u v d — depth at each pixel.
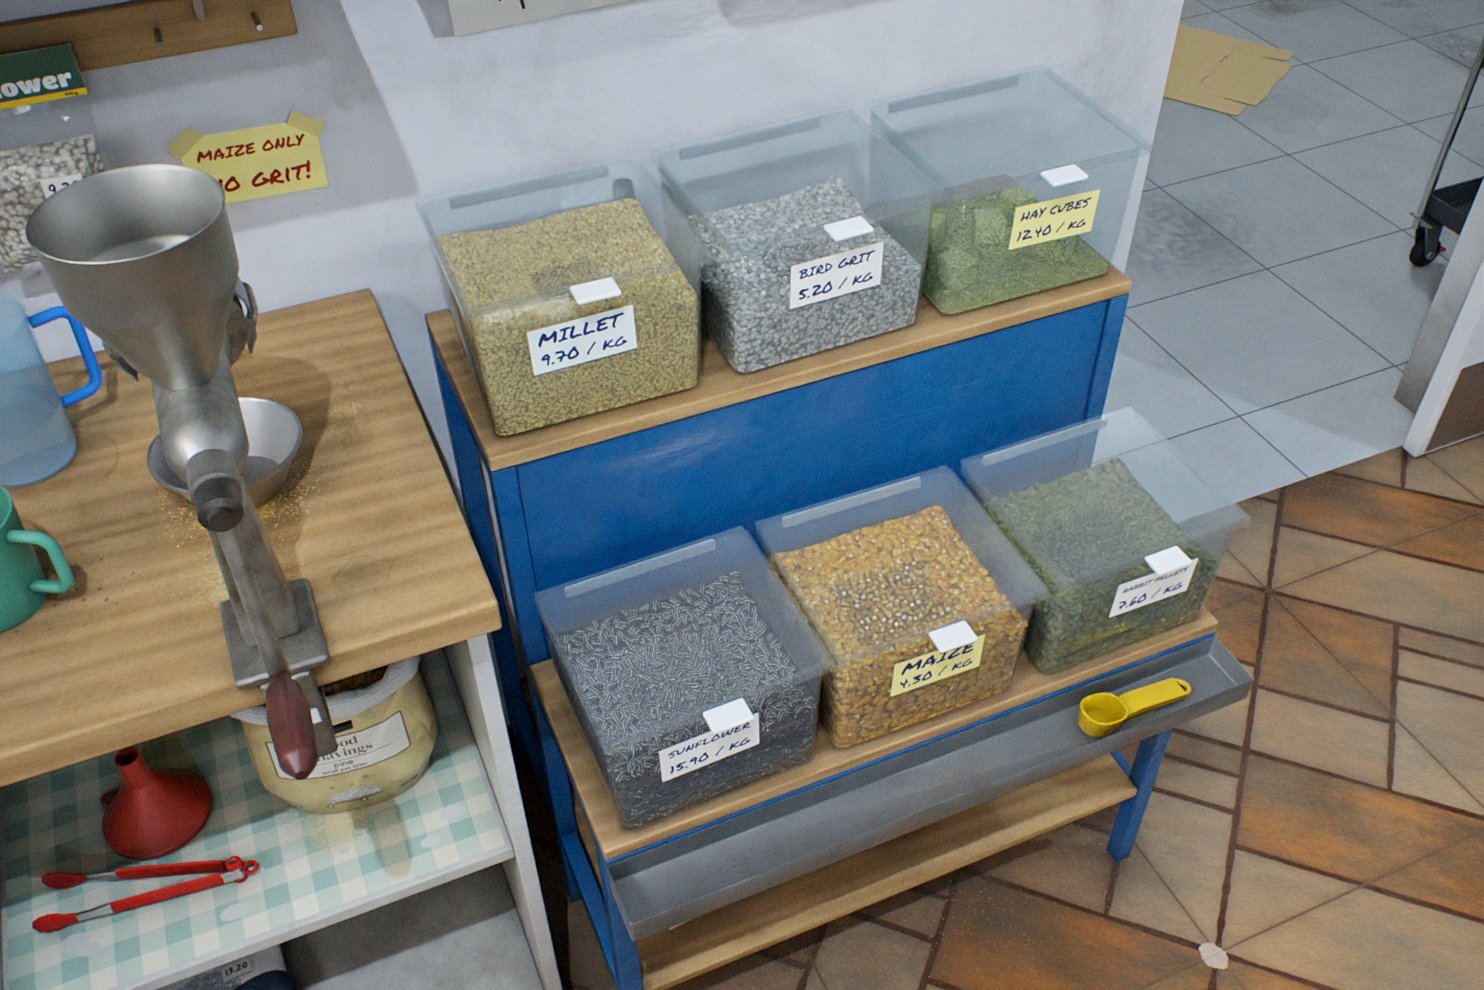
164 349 0.909
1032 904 1.856
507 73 1.362
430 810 1.441
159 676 1.039
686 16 1.403
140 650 1.059
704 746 1.296
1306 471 2.515
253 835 1.420
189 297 0.883
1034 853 1.915
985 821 1.746
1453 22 3.989
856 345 1.433
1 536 1.030
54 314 1.178
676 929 1.636
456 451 1.596
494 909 1.750
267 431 1.220
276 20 1.222
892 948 1.809
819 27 1.475
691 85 1.456
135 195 0.940
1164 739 1.715
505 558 1.413
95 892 1.372
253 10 1.208
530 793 1.999
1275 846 1.920
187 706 1.029
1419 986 1.762
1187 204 3.233
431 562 1.128
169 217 0.955
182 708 1.028
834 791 1.434
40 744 0.994
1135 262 3.047
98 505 1.185
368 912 1.749
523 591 1.436
